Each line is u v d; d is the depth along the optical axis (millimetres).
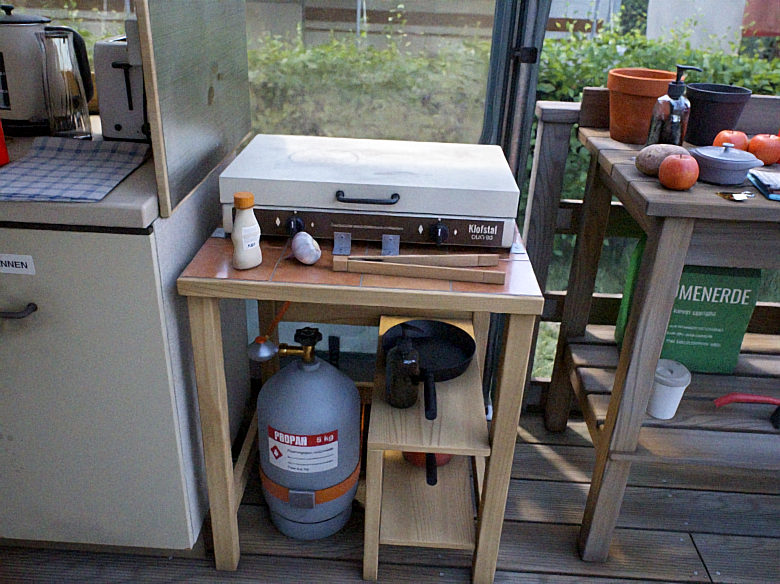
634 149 1407
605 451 1376
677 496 1700
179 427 1245
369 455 1279
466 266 1189
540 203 1691
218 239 1259
